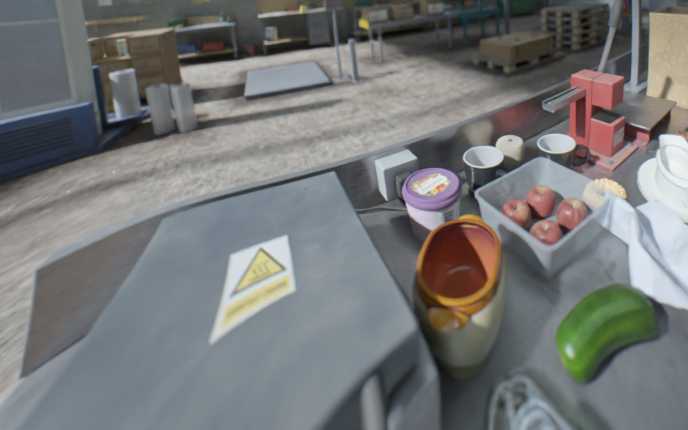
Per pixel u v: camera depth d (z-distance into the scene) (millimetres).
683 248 407
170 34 3810
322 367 218
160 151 2363
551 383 300
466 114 3138
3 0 2166
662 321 345
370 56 6073
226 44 6675
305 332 239
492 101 3422
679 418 289
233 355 231
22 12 2202
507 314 364
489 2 10794
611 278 395
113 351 252
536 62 4669
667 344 328
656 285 360
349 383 209
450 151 740
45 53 2256
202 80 4665
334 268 305
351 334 236
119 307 280
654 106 827
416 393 232
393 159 636
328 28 7281
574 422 271
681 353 323
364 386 212
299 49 7147
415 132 2816
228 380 220
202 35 6384
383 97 3790
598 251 444
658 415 289
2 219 1812
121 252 407
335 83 4439
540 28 7765
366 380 213
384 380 222
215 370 226
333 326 243
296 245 338
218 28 6579
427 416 235
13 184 2131
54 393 243
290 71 4891
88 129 2335
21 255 1534
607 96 708
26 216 1790
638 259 384
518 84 3891
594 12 5490
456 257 440
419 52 6162
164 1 5932
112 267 404
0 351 1180
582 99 774
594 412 287
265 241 341
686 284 377
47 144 2234
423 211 499
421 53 6064
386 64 5392
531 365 312
